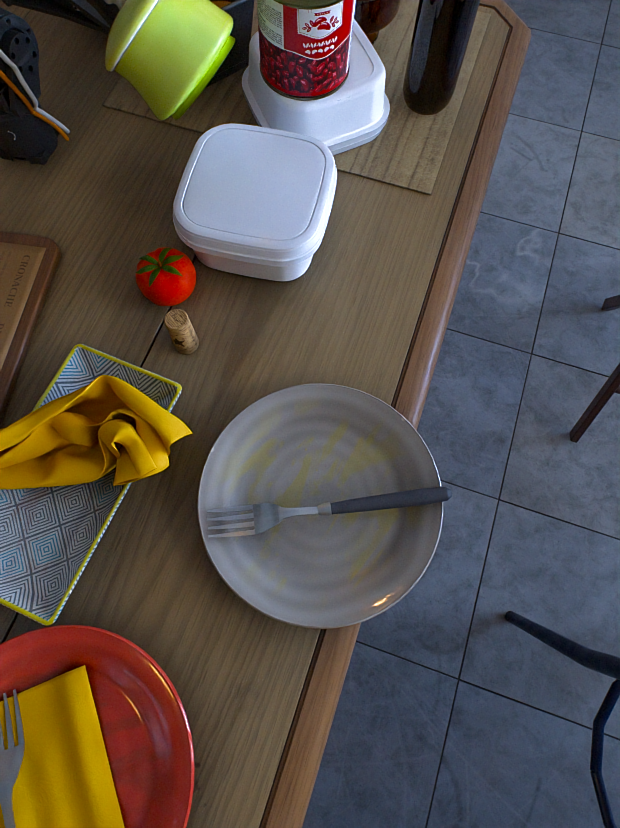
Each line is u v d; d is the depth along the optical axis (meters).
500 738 1.075
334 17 0.472
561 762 1.062
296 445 0.484
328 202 0.510
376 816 1.030
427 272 0.557
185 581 0.451
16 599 0.427
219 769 0.404
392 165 0.603
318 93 0.538
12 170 0.602
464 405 1.321
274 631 0.438
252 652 0.432
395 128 0.622
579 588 1.175
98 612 0.442
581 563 1.193
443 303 0.545
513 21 0.688
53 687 0.412
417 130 0.621
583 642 1.137
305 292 0.548
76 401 0.461
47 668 0.419
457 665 1.121
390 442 0.479
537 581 1.179
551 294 1.432
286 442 0.485
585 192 1.549
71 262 0.560
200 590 0.448
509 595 1.169
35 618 0.418
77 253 0.564
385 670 1.117
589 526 1.221
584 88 1.691
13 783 0.380
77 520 0.461
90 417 0.482
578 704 1.097
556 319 1.405
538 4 1.825
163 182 0.597
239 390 0.511
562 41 1.763
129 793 0.393
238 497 0.467
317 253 0.565
